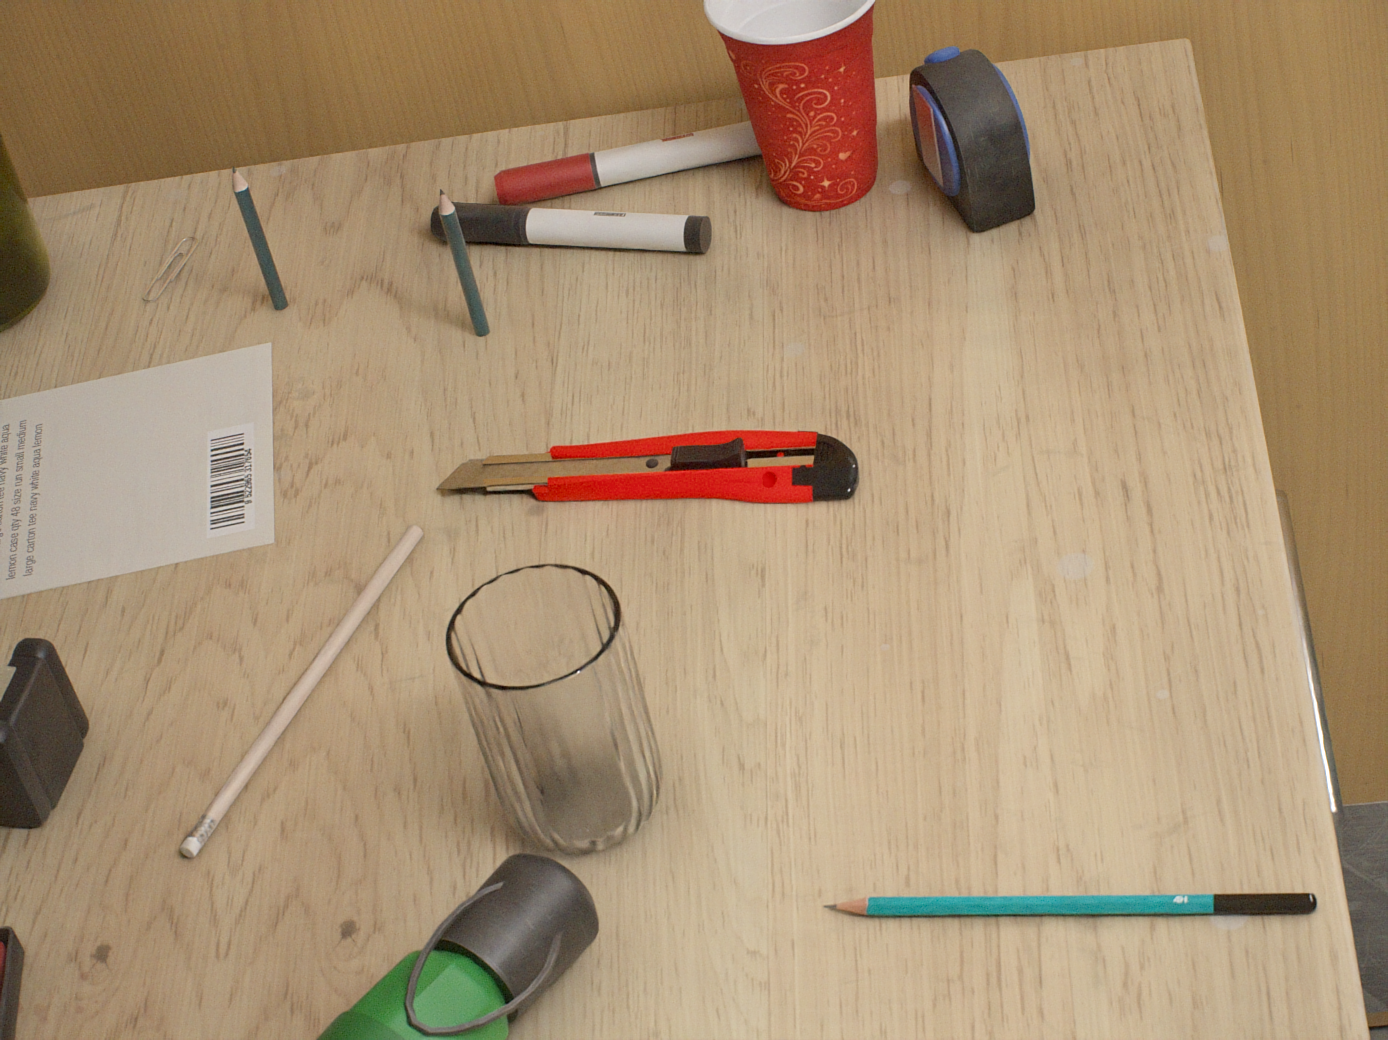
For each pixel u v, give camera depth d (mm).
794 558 1300
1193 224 1412
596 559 1320
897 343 1387
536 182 1496
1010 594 1263
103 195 1577
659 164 1496
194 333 1480
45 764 1255
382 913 1197
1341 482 1775
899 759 1209
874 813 1191
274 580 1345
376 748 1261
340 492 1379
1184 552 1263
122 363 1473
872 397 1364
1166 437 1314
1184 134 1461
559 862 1200
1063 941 1131
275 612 1330
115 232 1552
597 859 1198
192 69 1604
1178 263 1394
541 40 1584
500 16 1575
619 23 1575
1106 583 1258
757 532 1315
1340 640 1865
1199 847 1152
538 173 1497
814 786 1206
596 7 1569
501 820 1221
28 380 1477
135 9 1579
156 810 1257
